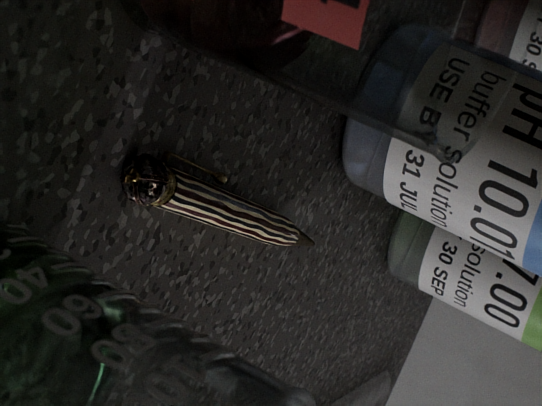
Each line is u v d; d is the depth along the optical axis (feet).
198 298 0.901
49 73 0.581
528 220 0.905
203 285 0.898
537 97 0.911
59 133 0.616
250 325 1.042
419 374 1.961
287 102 0.876
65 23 0.572
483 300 1.268
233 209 0.799
